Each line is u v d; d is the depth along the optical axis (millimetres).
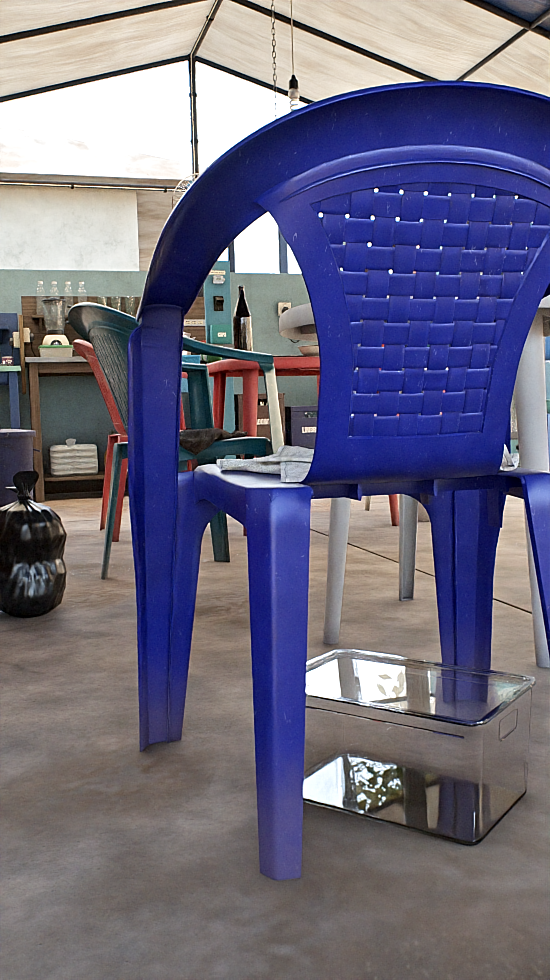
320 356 954
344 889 920
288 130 852
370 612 2174
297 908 887
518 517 3906
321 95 5871
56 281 5725
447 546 1433
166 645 1328
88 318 2488
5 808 1134
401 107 855
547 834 1024
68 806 1136
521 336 1012
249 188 898
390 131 868
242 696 1560
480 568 1451
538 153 924
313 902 897
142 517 1274
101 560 3070
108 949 826
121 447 2727
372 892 913
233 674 1692
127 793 1169
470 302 971
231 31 5335
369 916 869
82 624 2133
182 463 2456
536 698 1501
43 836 1055
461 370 1002
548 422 6178
